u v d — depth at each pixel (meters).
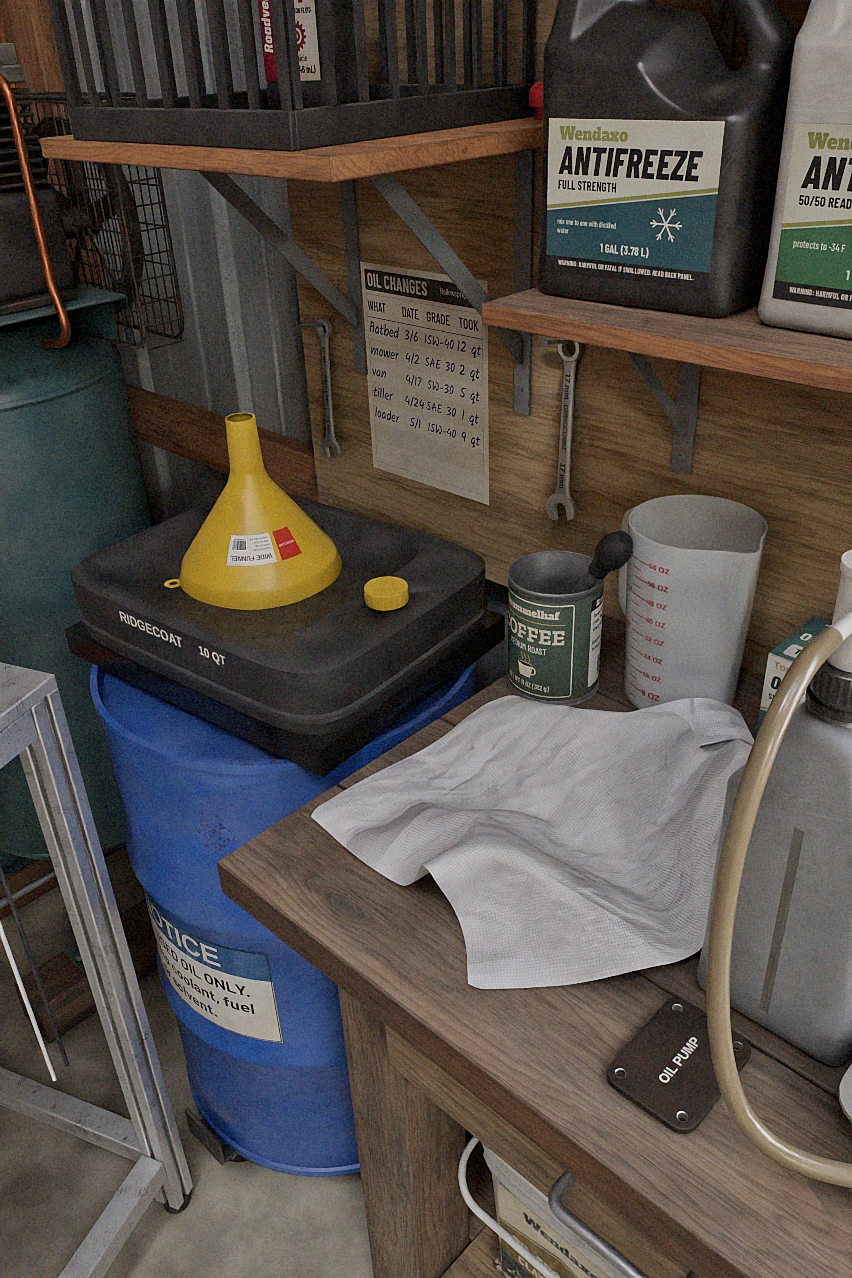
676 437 1.071
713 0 0.852
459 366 1.251
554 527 1.248
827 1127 0.659
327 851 0.901
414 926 0.821
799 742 0.600
